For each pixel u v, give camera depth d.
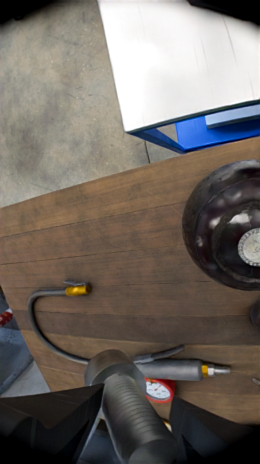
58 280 0.402
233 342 0.309
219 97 0.282
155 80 0.305
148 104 0.319
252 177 0.156
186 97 0.298
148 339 0.366
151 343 0.366
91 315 0.398
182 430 0.066
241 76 0.264
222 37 0.255
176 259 0.304
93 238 0.346
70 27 1.078
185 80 0.291
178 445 0.065
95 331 0.407
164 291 0.327
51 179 1.422
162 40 0.283
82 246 0.358
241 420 0.349
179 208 0.282
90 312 0.397
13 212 0.395
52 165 1.387
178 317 0.331
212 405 0.361
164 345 0.357
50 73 1.206
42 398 0.055
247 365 0.312
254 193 0.150
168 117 0.315
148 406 0.074
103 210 0.324
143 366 0.358
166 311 0.336
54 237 0.375
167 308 0.334
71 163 1.333
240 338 0.303
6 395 0.763
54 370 0.506
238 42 0.250
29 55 1.217
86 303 0.393
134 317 0.362
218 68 0.271
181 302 0.322
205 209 0.173
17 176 1.523
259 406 0.326
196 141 0.914
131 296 0.352
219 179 0.173
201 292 0.305
